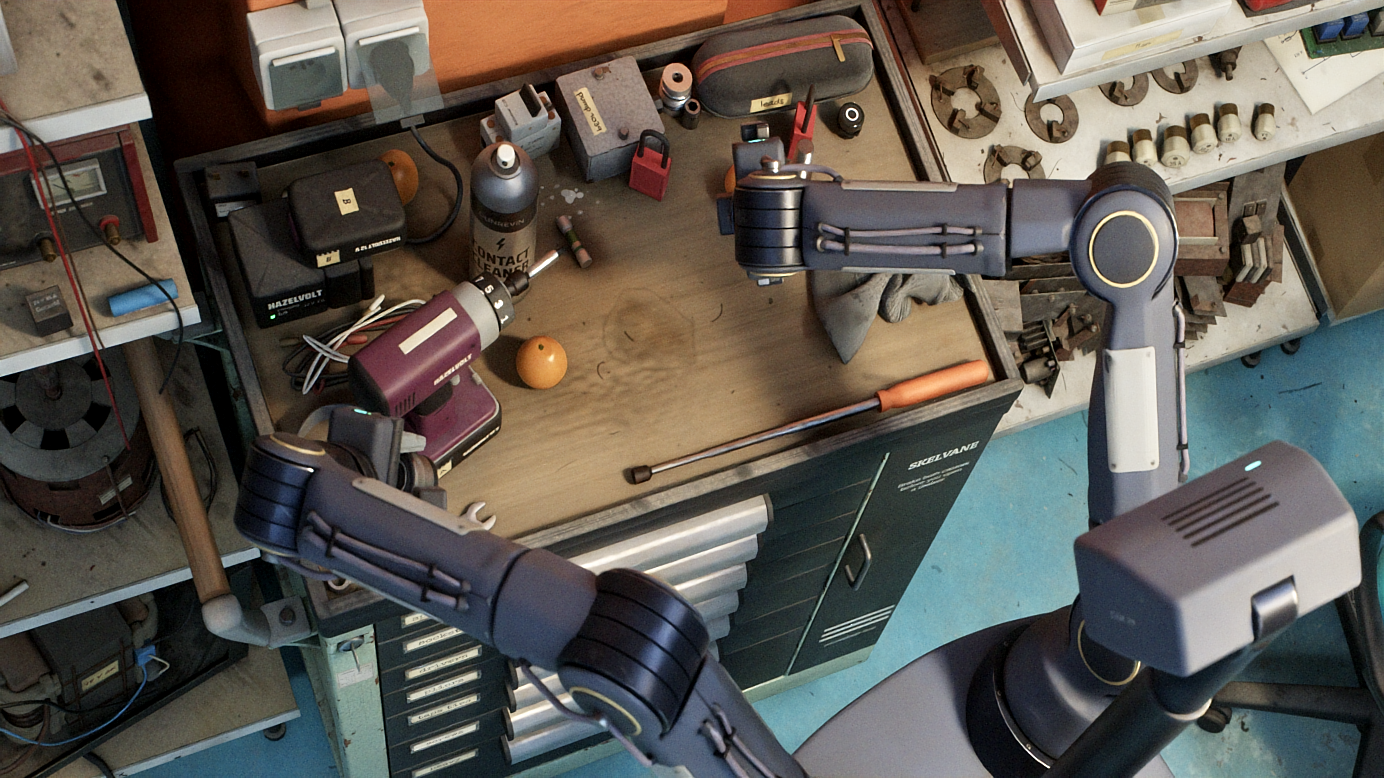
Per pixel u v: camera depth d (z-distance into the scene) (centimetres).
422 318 169.5
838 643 263.7
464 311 170.7
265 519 141.7
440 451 183.2
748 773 146.7
